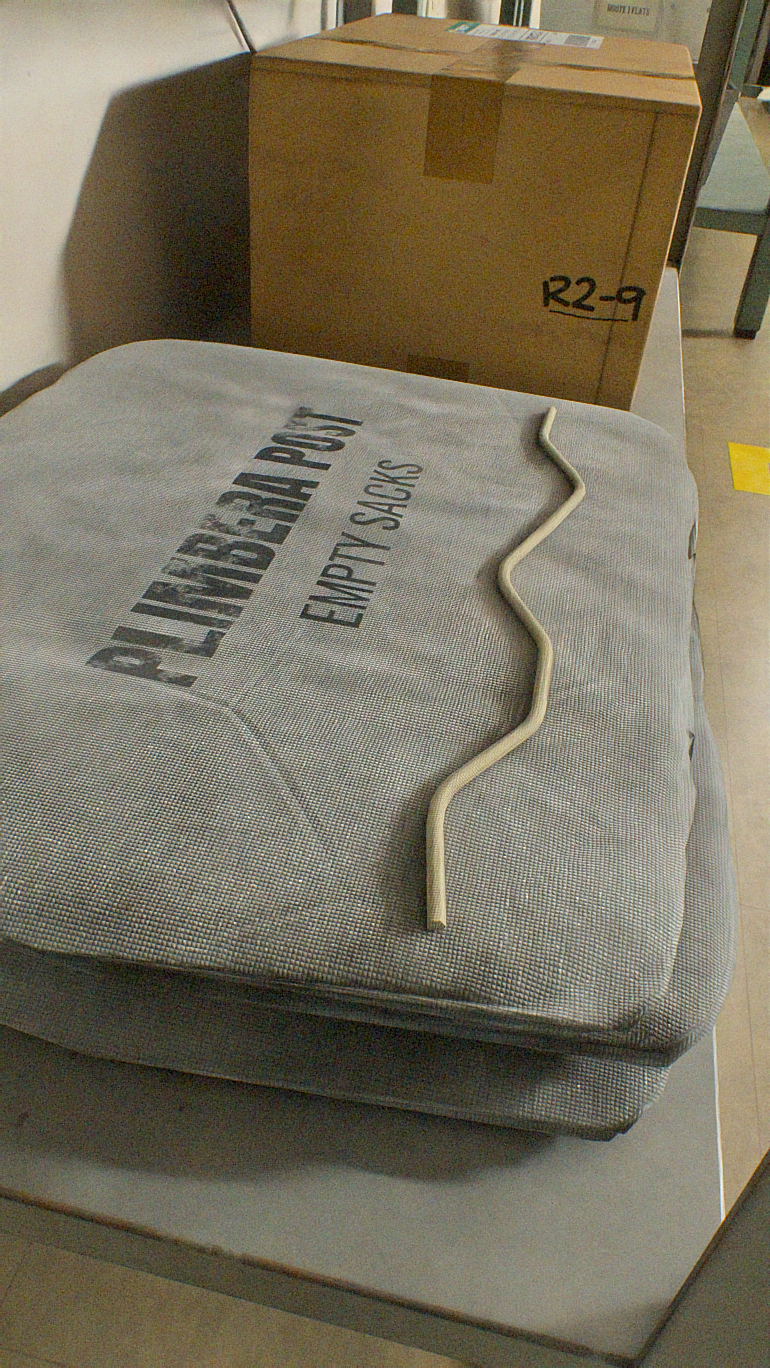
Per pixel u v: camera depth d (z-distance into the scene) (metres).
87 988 0.323
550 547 0.471
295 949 0.285
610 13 1.732
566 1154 0.311
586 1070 0.314
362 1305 0.281
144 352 0.628
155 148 0.740
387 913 0.295
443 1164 0.306
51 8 0.576
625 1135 0.317
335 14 1.109
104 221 0.685
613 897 0.307
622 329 0.710
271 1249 0.283
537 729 0.367
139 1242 0.288
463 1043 0.320
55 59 0.590
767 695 0.740
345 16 1.084
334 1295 0.281
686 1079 0.334
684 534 0.499
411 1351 0.387
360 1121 0.314
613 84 0.673
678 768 0.365
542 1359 0.276
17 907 0.292
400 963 0.283
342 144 0.677
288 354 0.647
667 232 0.667
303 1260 0.281
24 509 0.459
